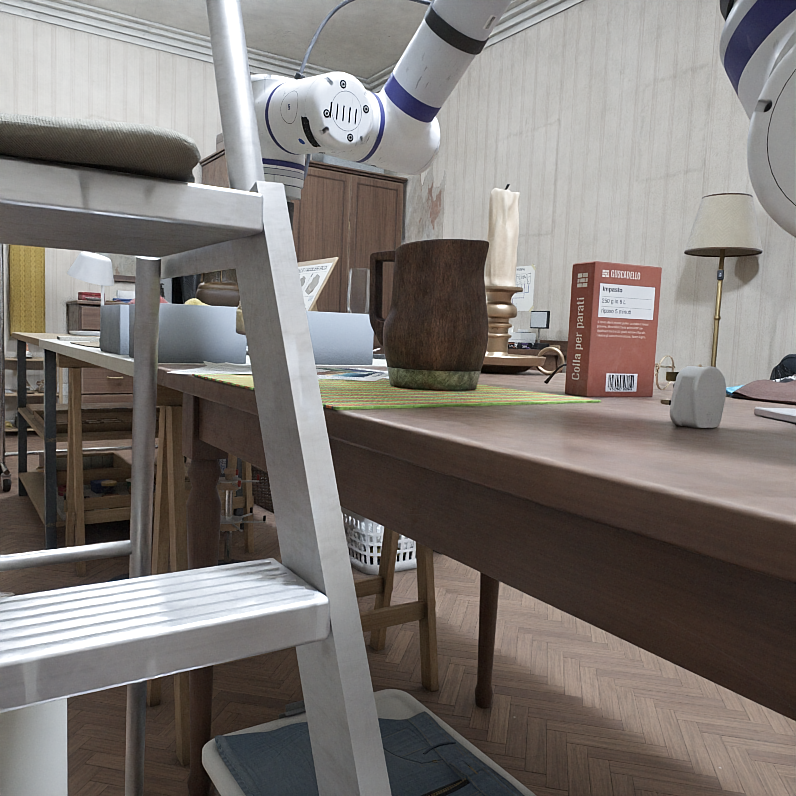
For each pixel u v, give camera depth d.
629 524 0.362
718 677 0.388
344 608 0.396
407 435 0.531
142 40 5.300
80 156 0.357
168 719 1.481
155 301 0.645
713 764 1.400
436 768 1.084
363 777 0.377
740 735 1.508
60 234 0.478
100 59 5.172
